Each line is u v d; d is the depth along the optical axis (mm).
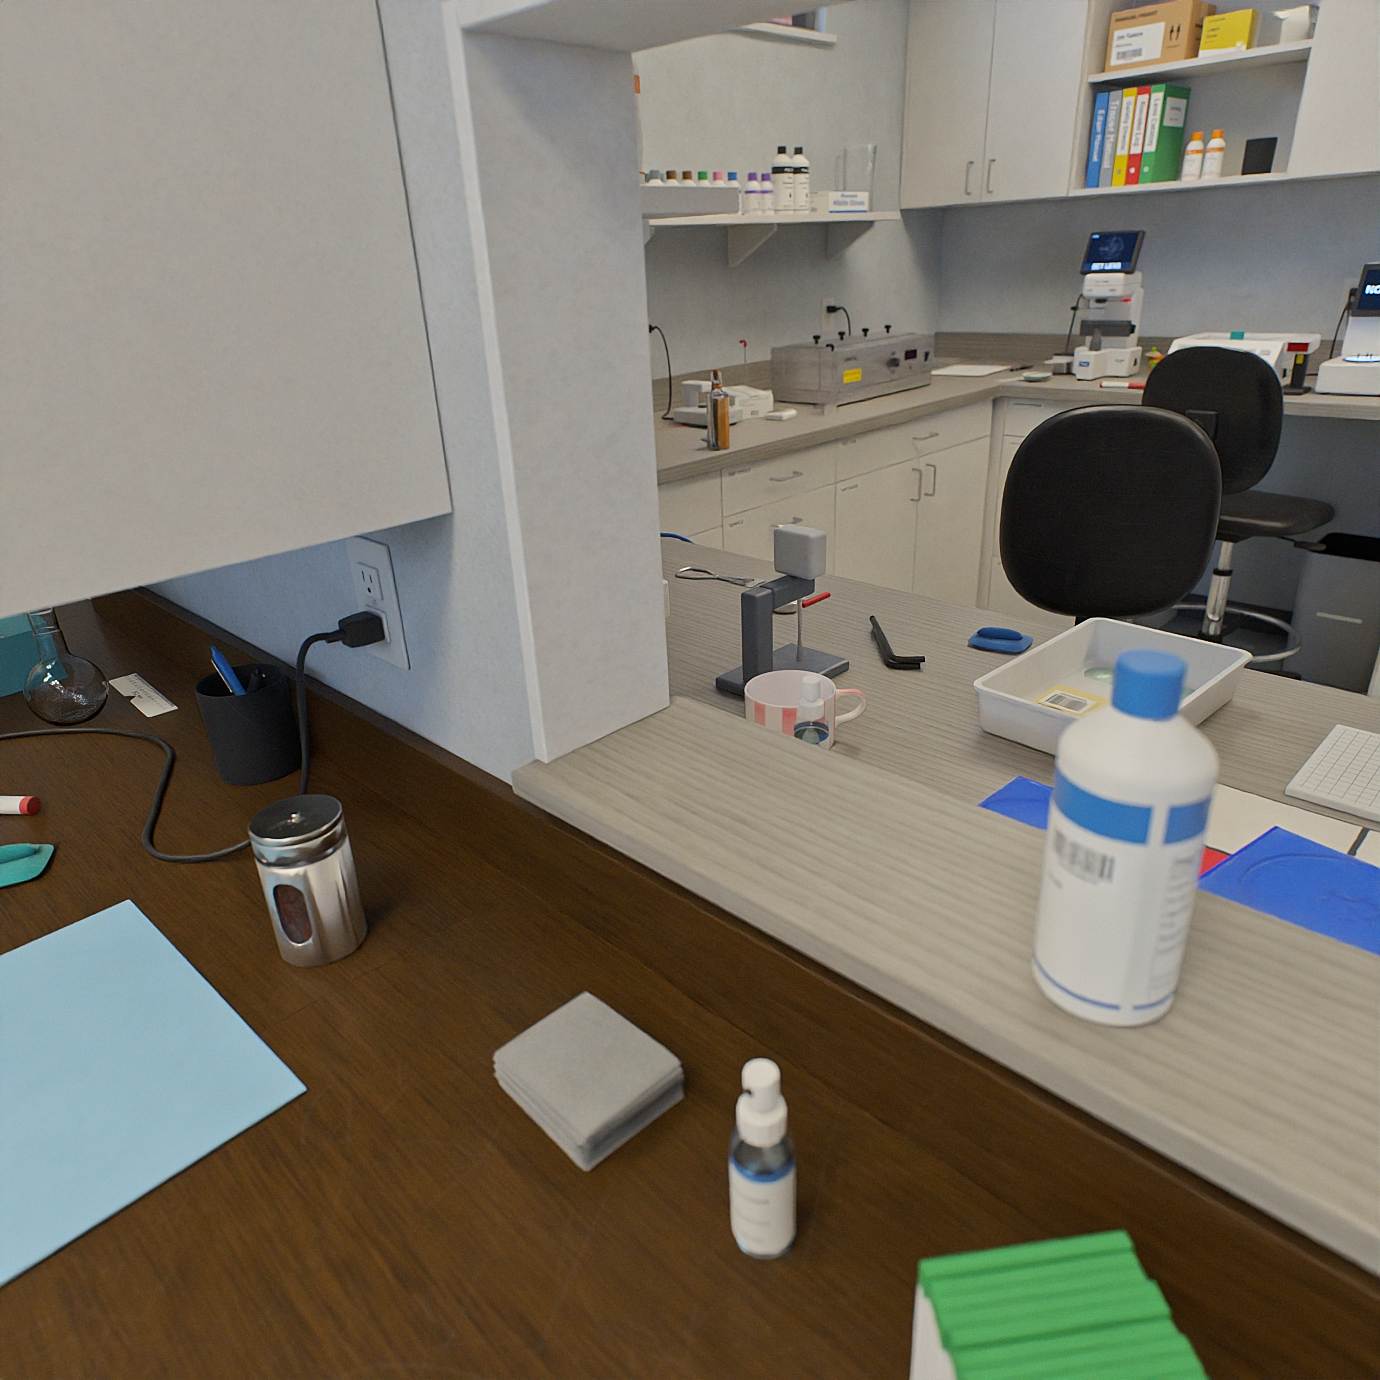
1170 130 3137
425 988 692
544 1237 514
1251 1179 403
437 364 678
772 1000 608
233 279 577
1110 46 3112
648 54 2719
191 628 1187
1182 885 441
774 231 2985
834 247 3432
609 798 687
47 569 547
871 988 526
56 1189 551
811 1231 511
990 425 3350
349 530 667
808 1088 597
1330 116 2739
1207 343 2951
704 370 3155
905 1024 533
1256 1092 434
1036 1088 490
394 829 887
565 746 745
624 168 650
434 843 863
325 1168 559
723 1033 641
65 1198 546
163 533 584
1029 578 1814
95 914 783
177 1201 545
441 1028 656
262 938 751
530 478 658
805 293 3438
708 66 2878
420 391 679
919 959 521
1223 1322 448
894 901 567
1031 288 3763
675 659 1202
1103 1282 393
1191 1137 416
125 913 782
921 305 3962
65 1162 567
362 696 948
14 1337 482
